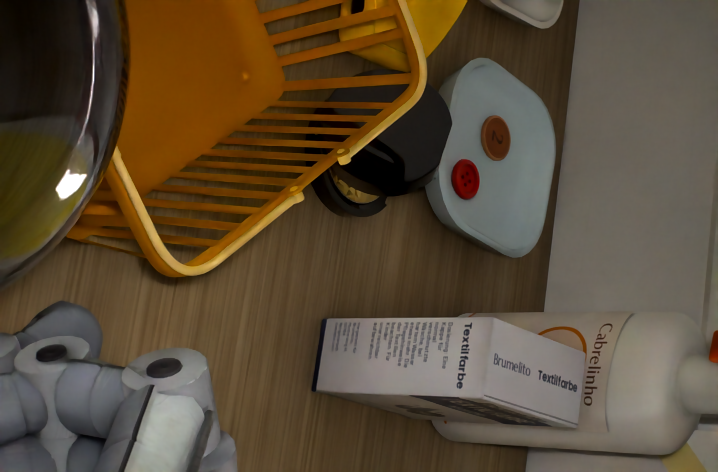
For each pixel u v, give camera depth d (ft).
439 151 2.012
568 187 2.590
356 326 2.039
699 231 2.379
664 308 2.386
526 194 2.462
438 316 2.307
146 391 0.833
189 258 1.900
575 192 2.577
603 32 2.629
